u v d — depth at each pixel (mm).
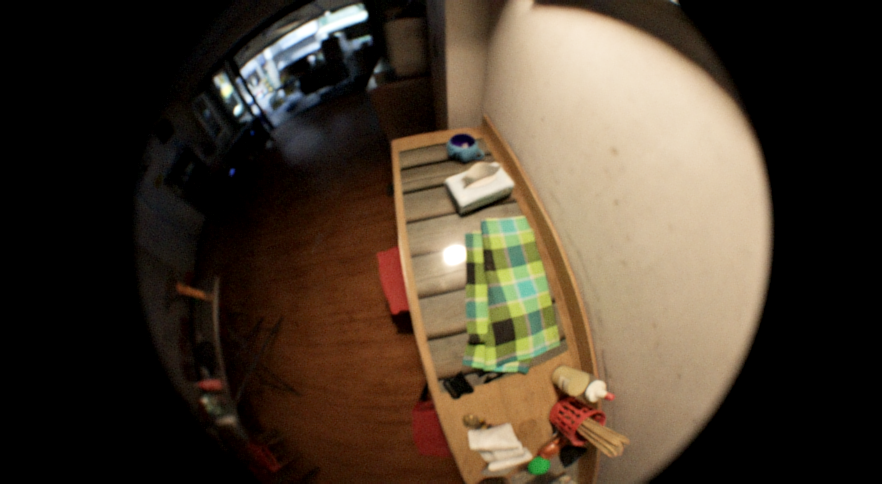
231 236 1349
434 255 461
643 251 179
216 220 1326
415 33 598
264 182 1725
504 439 213
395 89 878
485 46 421
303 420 596
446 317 395
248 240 1321
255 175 1845
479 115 719
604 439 92
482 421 272
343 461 444
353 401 783
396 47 654
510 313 377
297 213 1449
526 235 468
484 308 401
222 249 1257
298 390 739
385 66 1079
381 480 385
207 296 351
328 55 2157
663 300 134
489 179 486
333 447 514
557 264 419
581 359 316
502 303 382
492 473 158
